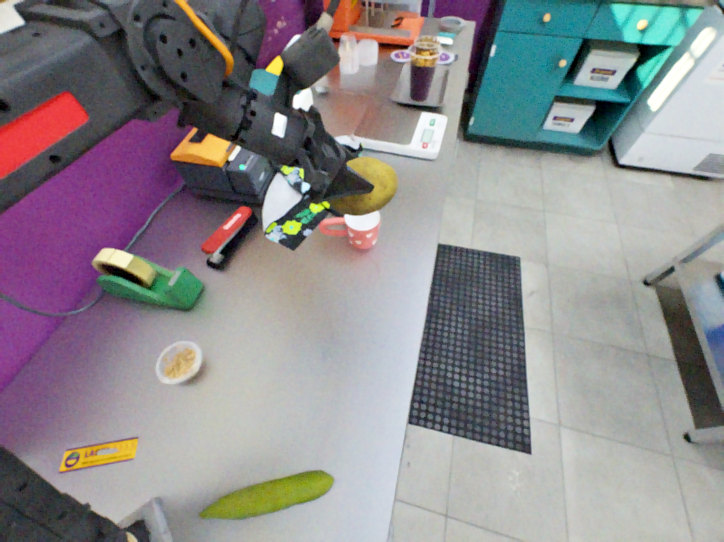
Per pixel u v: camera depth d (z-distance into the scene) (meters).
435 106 0.919
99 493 0.431
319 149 0.305
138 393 0.502
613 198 1.951
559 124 2.118
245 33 0.270
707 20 1.571
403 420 0.477
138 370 0.522
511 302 1.557
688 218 1.855
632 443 1.223
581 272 1.655
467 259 1.703
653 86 1.868
